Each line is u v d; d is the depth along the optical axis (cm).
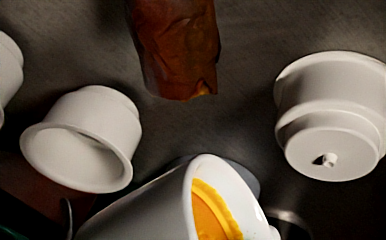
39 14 46.1
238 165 55.5
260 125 50.3
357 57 41.3
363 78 40.2
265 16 40.6
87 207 71.4
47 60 50.5
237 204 18.5
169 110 51.8
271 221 60.6
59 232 284.8
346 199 56.0
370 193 54.3
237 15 41.1
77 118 45.1
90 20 45.2
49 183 68.8
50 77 52.3
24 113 58.1
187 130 53.6
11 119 59.6
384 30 39.0
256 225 18.5
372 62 41.3
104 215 16.0
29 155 48.6
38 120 58.5
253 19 41.1
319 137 38.5
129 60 47.8
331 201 57.0
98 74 50.3
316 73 41.2
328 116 38.4
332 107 38.6
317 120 38.4
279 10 39.9
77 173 51.6
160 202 14.3
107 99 47.4
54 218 76.4
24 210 274.4
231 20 41.6
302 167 41.6
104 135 44.9
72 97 47.5
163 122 53.5
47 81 52.9
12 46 47.8
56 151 51.6
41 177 68.1
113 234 14.9
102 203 61.5
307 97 39.5
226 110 49.8
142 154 58.7
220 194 18.2
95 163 52.7
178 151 56.7
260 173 56.2
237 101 48.5
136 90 50.7
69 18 45.6
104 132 45.1
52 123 43.8
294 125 40.0
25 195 73.1
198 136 53.9
